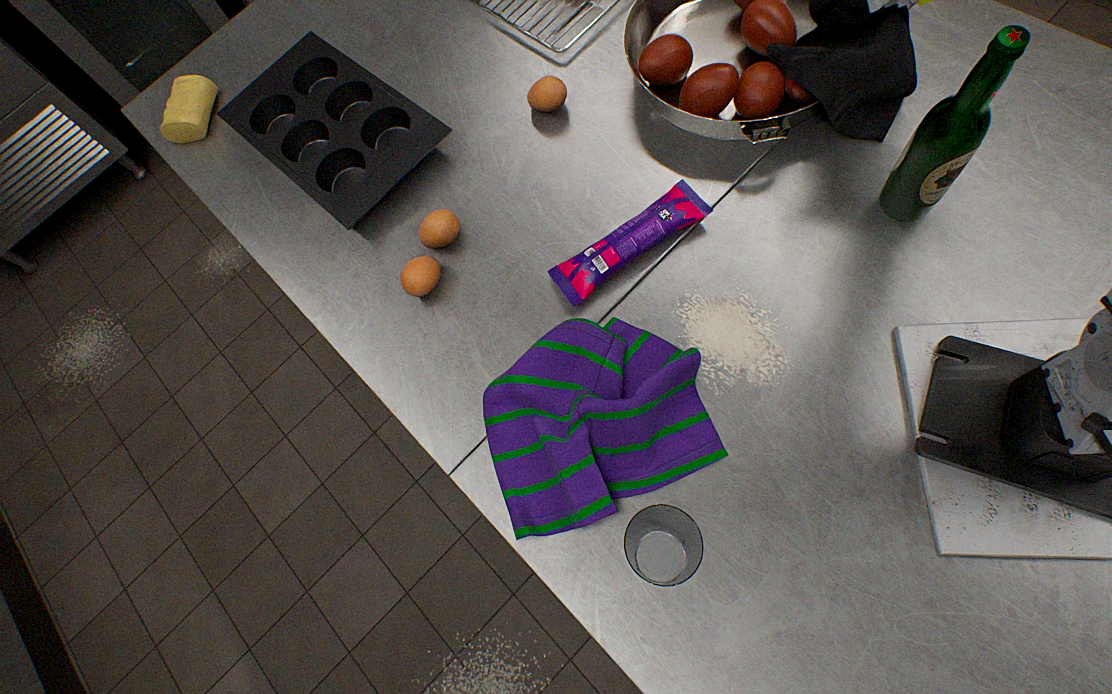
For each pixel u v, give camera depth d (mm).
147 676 1550
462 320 717
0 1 2171
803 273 658
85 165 2004
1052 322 583
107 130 2000
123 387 1898
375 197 769
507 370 648
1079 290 598
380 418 1691
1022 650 503
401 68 891
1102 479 510
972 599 522
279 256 805
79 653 1607
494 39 877
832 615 537
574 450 586
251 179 866
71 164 1968
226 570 1614
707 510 589
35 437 1891
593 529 602
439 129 790
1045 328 582
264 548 1616
